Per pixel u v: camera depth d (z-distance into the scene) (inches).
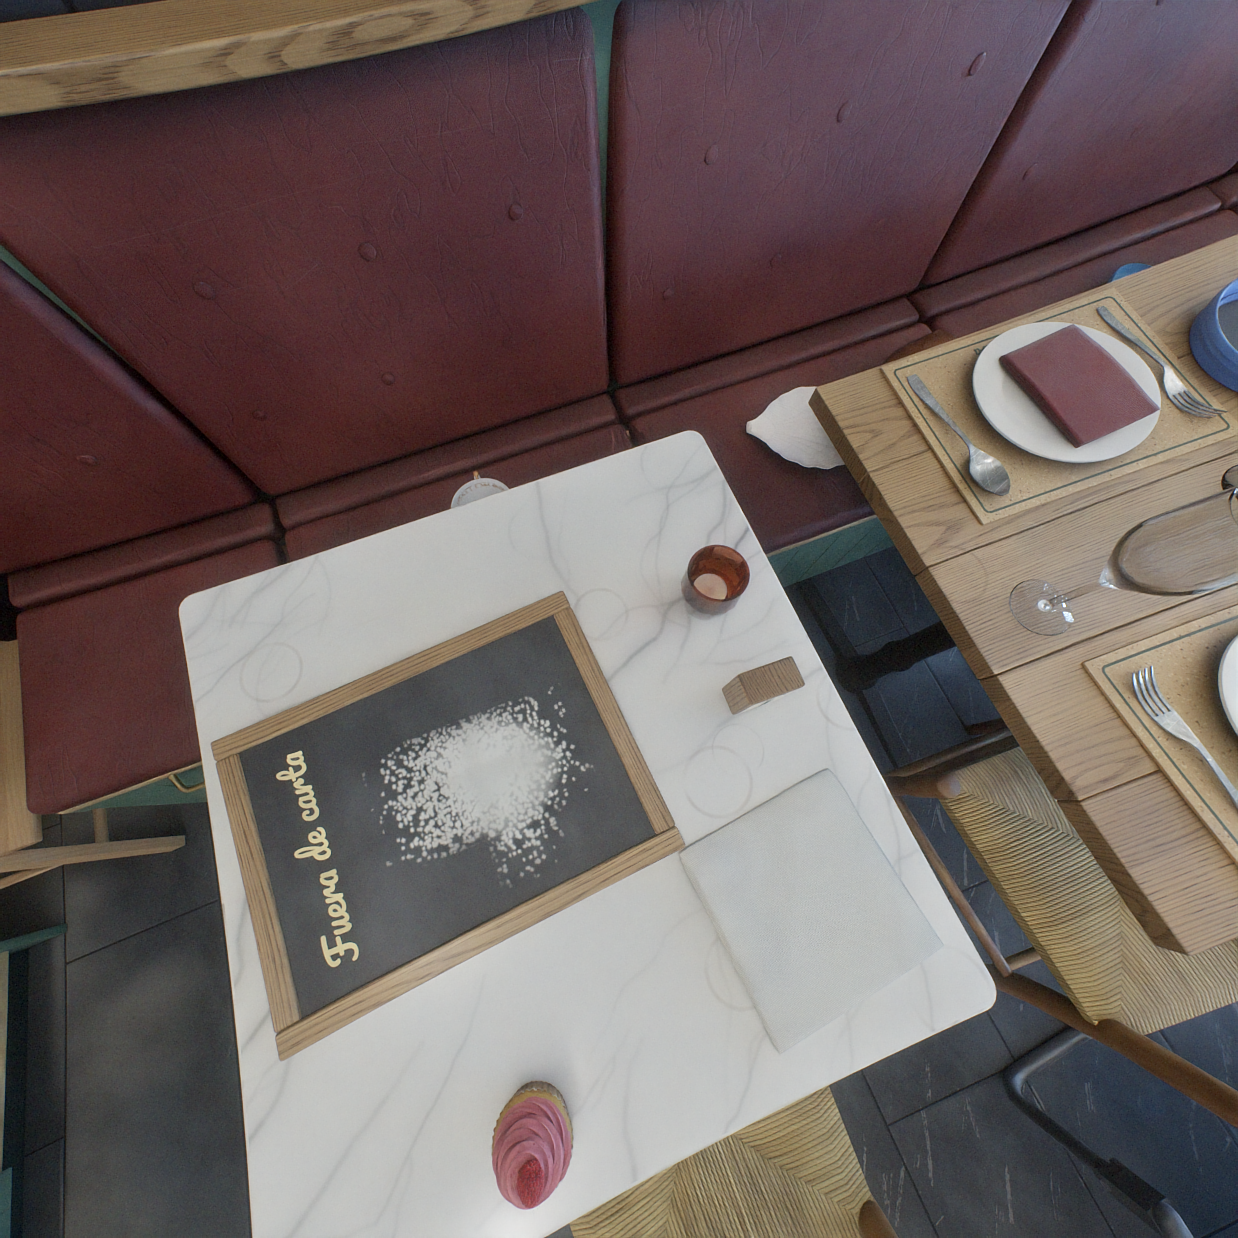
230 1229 40.17
